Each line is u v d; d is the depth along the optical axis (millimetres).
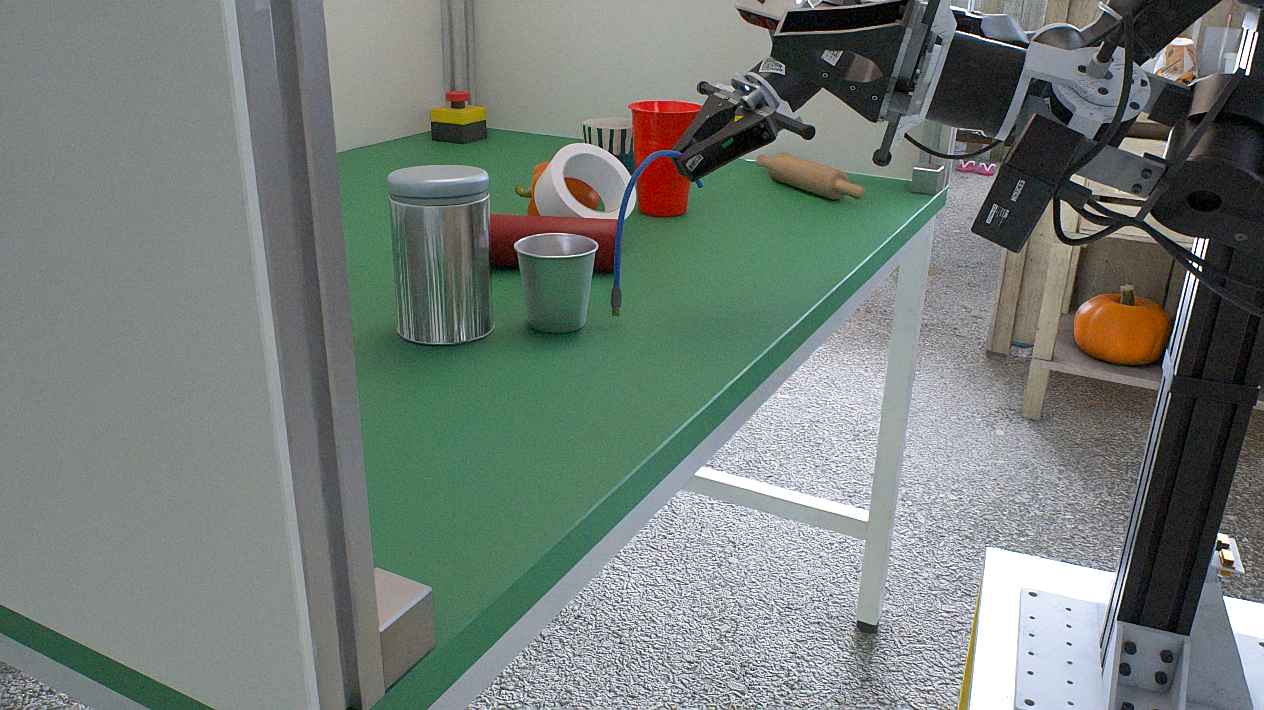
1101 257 2803
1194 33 2532
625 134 1329
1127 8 900
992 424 2543
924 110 631
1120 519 2139
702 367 845
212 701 461
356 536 432
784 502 1761
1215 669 904
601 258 1053
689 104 1298
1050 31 958
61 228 398
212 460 402
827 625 1786
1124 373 2450
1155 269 2749
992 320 2971
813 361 2902
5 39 377
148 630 467
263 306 360
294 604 407
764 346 892
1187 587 895
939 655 1718
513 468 679
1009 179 570
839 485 2246
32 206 403
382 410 756
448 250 845
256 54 336
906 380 1582
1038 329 2502
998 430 2518
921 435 2482
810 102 1558
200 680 460
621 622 1781
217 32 325
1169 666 913
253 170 345
